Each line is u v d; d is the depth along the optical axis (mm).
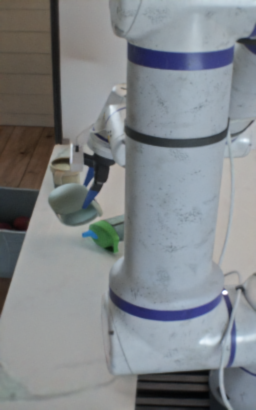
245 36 774
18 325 1403
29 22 3406
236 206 1813
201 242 920
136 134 831
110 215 1766
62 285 1520
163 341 988
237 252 1638
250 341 1016
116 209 1790
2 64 3578
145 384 1220
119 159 1269
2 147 3603
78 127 2071
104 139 1405
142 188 870
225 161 2024
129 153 864
